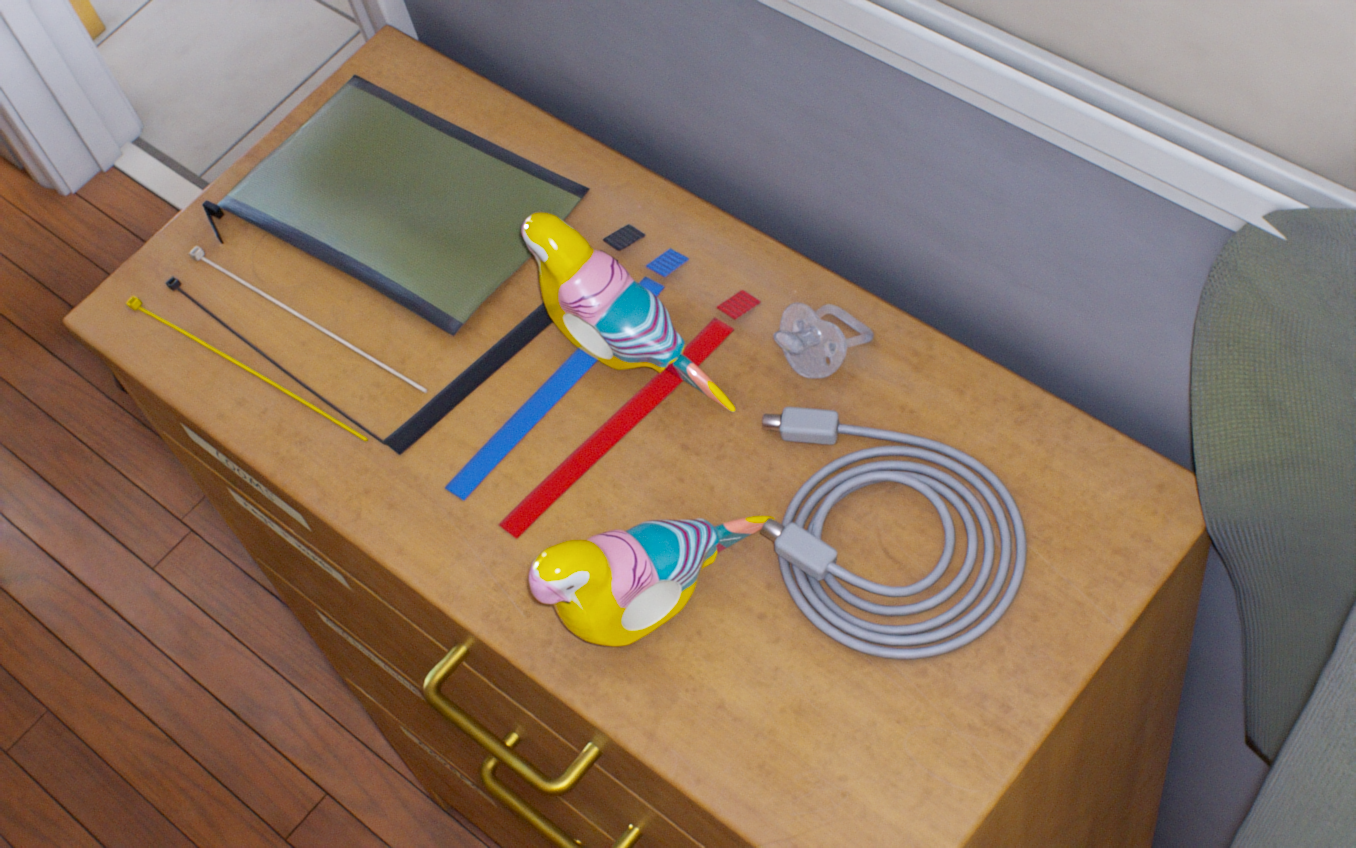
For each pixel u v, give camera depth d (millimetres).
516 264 1042
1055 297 907
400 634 1118
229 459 1065
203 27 2416
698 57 970
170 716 1869
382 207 1070
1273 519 876
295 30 2384
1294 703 1043
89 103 2225
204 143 2300
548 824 1067
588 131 1131
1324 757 720
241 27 2404
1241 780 1191
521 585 935
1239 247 758
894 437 940
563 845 1059
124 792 1831
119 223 2252
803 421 945
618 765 947
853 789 848
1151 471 911
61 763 1860
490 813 1503
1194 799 1269
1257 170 721
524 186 1076
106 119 2273
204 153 2291
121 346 1065
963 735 853
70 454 2071
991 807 835
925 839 830
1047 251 881
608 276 955
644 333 954
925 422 947
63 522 2022
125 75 2391
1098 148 768
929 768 847
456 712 975
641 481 957
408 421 1000
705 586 917
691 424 971
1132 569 884
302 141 1119
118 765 1848
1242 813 1230
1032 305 927
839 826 839
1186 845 1346
